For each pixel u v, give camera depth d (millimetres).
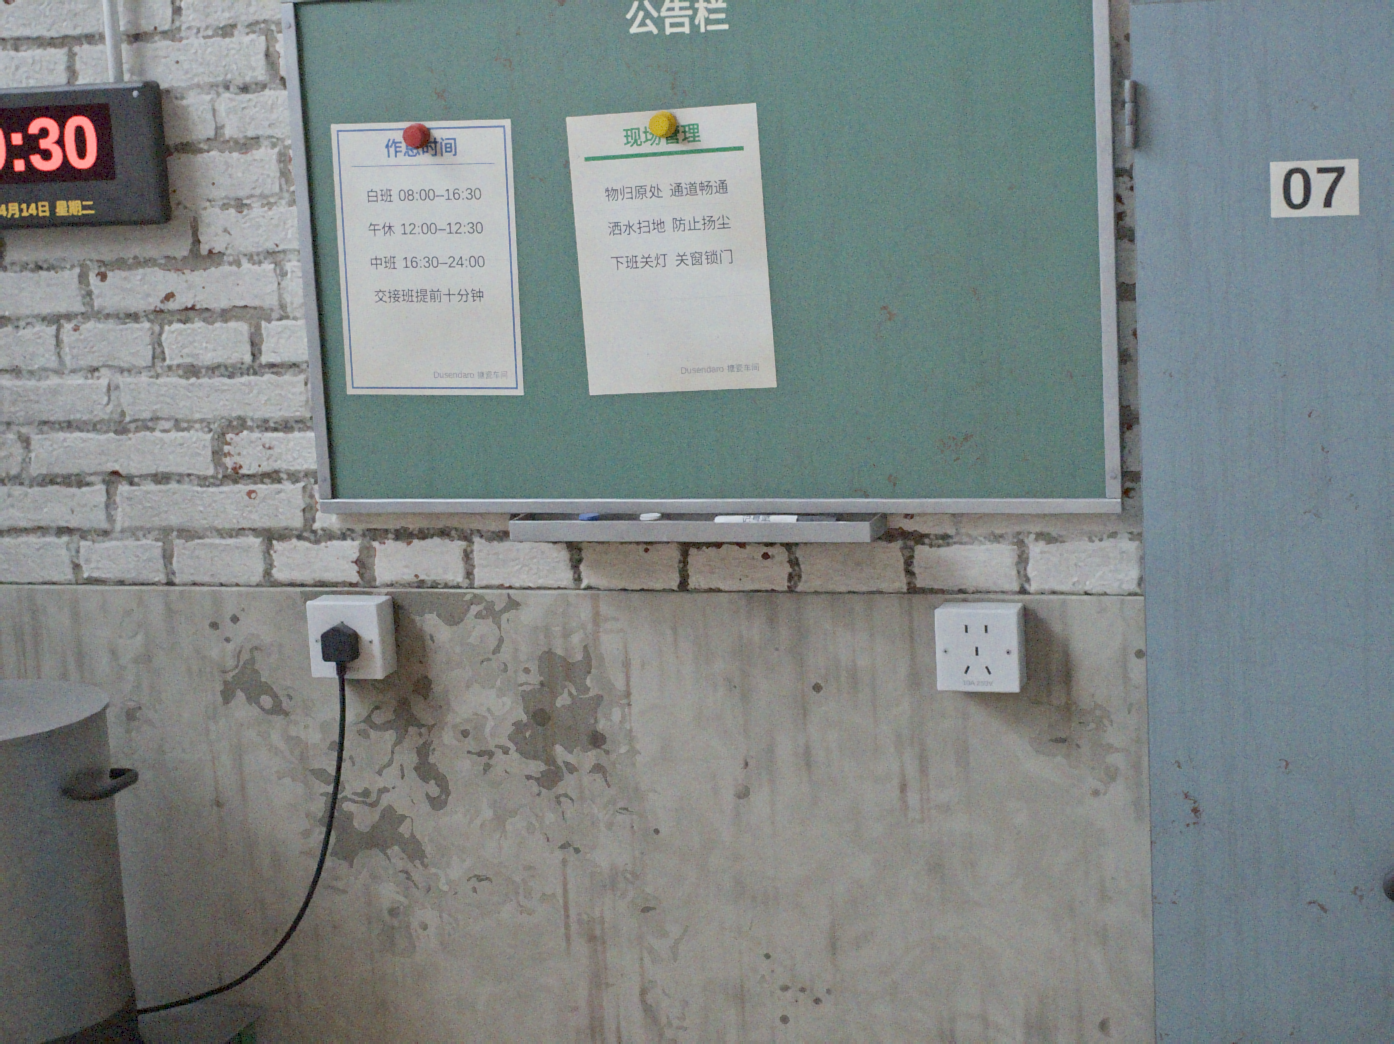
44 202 2984
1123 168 2657
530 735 2963
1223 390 2209
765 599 2851
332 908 3080
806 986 2918
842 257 2742
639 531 2797
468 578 2955
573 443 2869
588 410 2857
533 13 2795
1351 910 2256
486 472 2906
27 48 3000
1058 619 2757
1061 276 2678
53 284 3045
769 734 2877
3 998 2793
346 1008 3098
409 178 2871
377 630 2946
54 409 3074
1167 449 2232
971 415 2732
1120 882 2789
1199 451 2224
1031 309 2693
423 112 2852
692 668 2890
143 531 3068
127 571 3084
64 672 3131
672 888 2945
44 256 3042
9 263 3057
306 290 2925
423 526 2960
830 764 2862
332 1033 3110
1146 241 2206
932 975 2871
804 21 2710
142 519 3066
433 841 3024
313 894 3084
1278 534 2217
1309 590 2218
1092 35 2625
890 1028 2897
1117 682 2751
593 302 2833
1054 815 2797
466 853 3014
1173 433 2228
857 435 2772
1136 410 2697
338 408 2946
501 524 2931
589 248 2823
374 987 3082
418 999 3067
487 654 2961
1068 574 2749
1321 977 2275
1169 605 2256
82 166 2961
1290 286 2178
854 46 2699
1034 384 2706
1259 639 2238
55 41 2988
